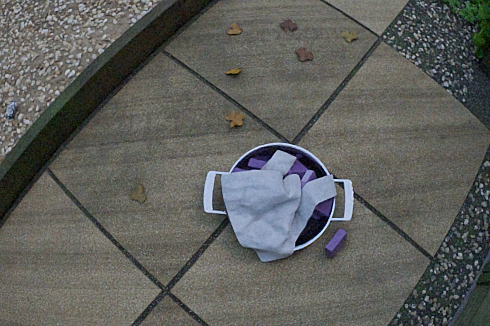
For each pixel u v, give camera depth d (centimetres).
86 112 126.3
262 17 140.0
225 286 110.2
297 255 112.6
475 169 119.5
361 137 123.9
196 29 138.7
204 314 107.6
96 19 127.7
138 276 111.3
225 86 130.5
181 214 117.1
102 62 117.7
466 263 109.8
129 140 125.0
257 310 107.8
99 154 123.7
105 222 116.6
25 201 119.1
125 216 117.1
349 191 110.9
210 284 110.4
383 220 115.6
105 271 111.8
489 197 116.6
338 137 124.0
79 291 109.7
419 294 107.7
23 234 115.4
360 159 121.5
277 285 109.9
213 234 115.6
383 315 105.8
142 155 123.3
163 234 115.2
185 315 107.6
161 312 107.9
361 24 139.4
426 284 108.6
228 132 125.1
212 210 110.2
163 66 133.7
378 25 138.9
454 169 119.7
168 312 107.9
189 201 118.3
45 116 112.2
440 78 131.9
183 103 128.8
